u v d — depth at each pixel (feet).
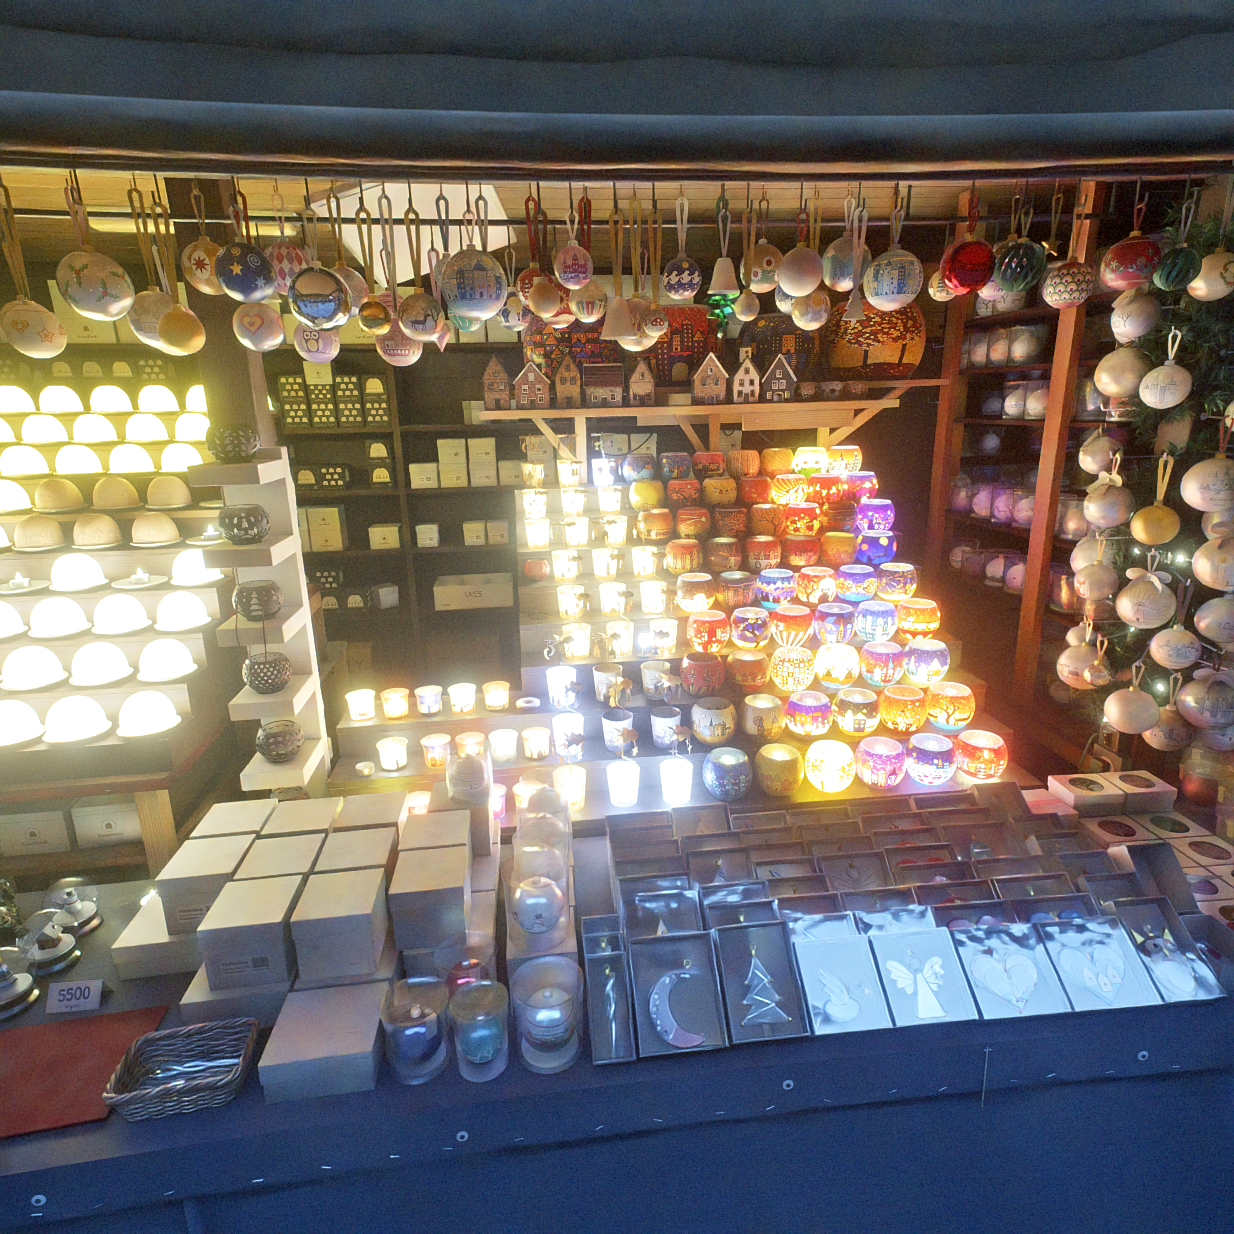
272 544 4.811
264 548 4.705
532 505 7.147
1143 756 5.666
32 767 5.239
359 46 1.472
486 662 12.133
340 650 7.890
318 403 10.898
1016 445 9.816
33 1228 3.289
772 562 7.101
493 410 7.096
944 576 9.445
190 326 3.714
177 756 5.415
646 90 1.546
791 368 7.668
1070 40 1.603
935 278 5.065
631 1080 3.423
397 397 11.064
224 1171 3.271
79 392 11.194
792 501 7.793
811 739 5.919
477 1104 3.344
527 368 7.049
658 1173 3.622
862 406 7.447
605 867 4.946
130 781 5.234
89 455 7.028
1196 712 4.875
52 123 1.425
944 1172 3.821
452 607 11.832
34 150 1.465
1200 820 5.378
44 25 1.413
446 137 1.498
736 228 9.181
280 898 3.851
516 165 1.559
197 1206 3.353
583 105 1.540
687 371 7.530
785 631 6.472
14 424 7.475
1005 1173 3.882
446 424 11.499
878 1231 3.844
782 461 8.046
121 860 5.481
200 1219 3.372
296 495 11.114
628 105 1.549
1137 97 1.655
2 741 5.197
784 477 7.770
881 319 7.607
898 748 5.741
